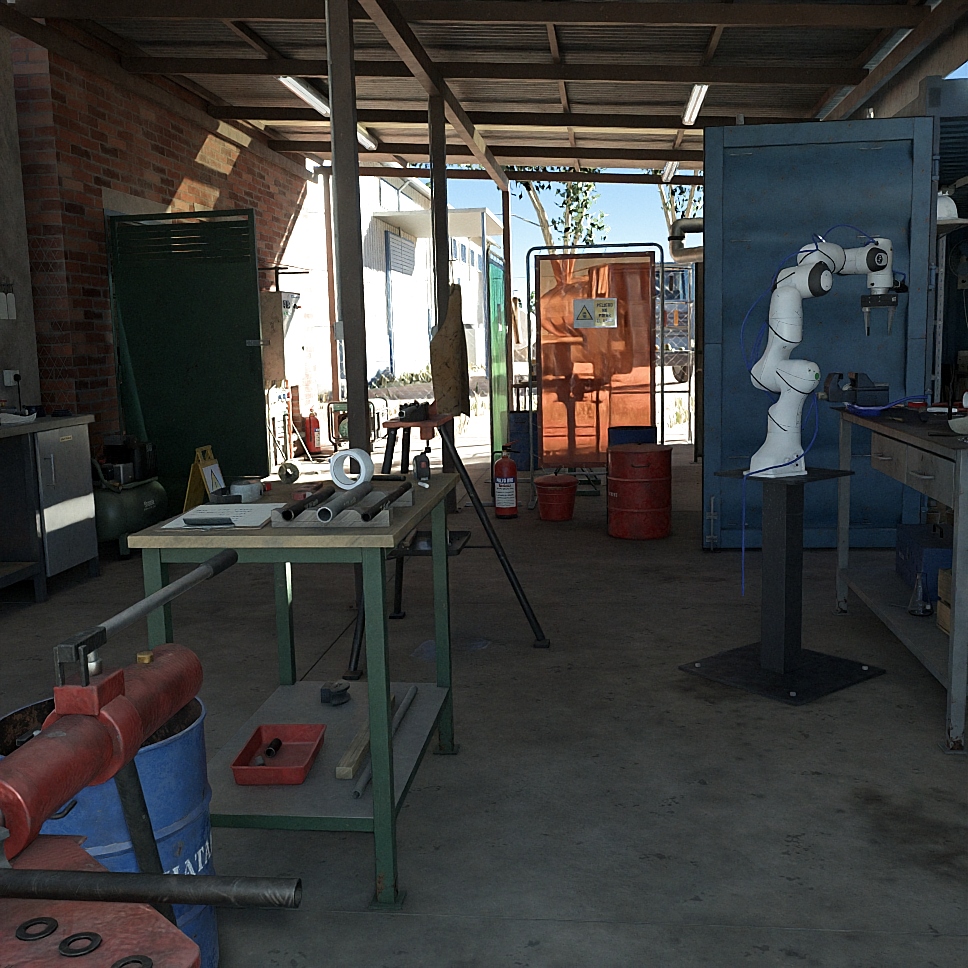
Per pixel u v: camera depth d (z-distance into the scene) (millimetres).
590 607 4674
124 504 5896
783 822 2593
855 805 2676
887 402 4110
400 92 8139
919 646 3328
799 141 5446
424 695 2988
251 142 9553
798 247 5560
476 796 2784
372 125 9540
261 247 9955
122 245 6903
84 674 1327
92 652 1376
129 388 7038
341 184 4494
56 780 1215
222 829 2632
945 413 3878
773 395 5651
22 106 6240
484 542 6207
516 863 2425
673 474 8949
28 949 968
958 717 2978
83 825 1783
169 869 1873
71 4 5807
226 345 6857
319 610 4741
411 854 2480
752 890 2283
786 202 5501
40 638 4400
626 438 6625
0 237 5678
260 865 2446
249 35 6505
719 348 5642
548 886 2321
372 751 2210
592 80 6799
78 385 6498
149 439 7063
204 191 8559
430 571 5474
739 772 2893
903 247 5499
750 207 5525
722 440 5715
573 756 3031
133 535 2171
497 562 5651
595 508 7313
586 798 2755
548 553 5850
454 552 3911
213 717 3420
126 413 7070
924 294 5487
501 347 8128
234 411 6913
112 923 1008
